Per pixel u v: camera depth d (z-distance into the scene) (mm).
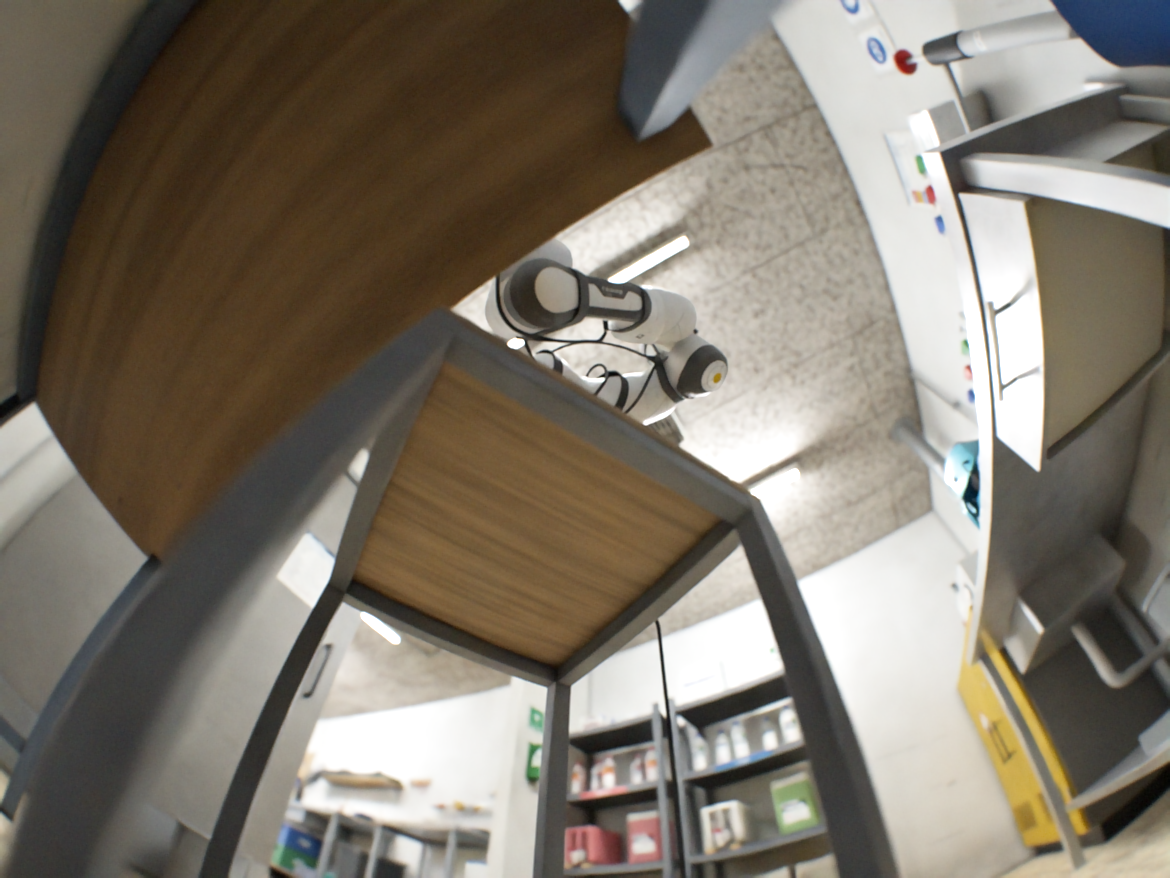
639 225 1784
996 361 475
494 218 422
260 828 787
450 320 371
